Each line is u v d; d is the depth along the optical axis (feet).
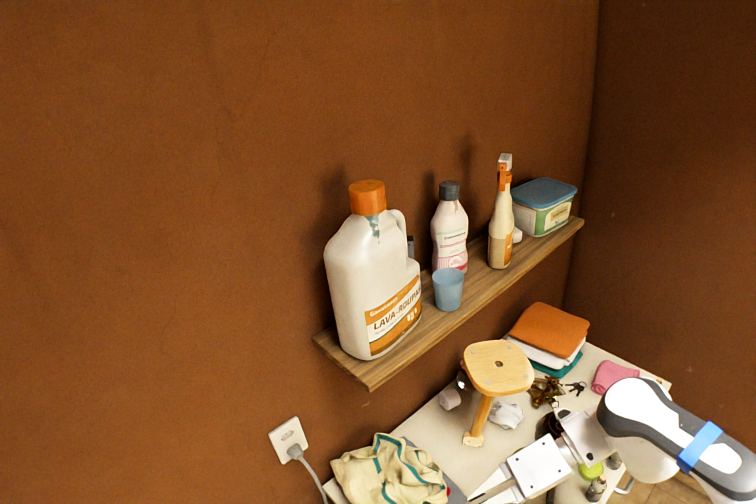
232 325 2.204
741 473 1.088
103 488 1.909
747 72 3.036
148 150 1.608
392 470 3.050
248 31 1.712
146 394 1.956
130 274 1.724
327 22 1.959
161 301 1.872
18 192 1.292
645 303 4.889
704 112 3.517
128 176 1.585
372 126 2.403
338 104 2.189
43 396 1.568
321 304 2.614
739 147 3.371
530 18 3.099
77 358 1.648
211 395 2.251
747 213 3.532
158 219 1.739
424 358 3.712
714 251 3.957
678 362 4.769
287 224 2.237
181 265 1.889
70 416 1.686
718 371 4.342
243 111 1.843
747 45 2.932
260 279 2.235
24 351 1.463
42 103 1.255
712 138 3.554
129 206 1.629
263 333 2.371
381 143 2.497
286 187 2.153
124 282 1.715
